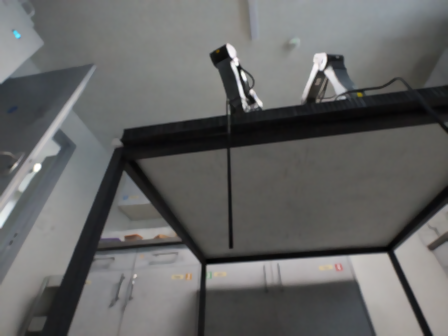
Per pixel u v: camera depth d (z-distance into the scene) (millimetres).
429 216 1029
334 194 937
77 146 2672
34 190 2375
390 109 598
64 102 1513
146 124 2850
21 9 1586
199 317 1319
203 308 1344
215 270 1608
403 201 989
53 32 2026
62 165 2415
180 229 1104
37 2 1853
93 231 534
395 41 2138
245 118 640
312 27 2035
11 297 1815
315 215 1076
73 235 2475
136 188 2525
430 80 2134
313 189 907
